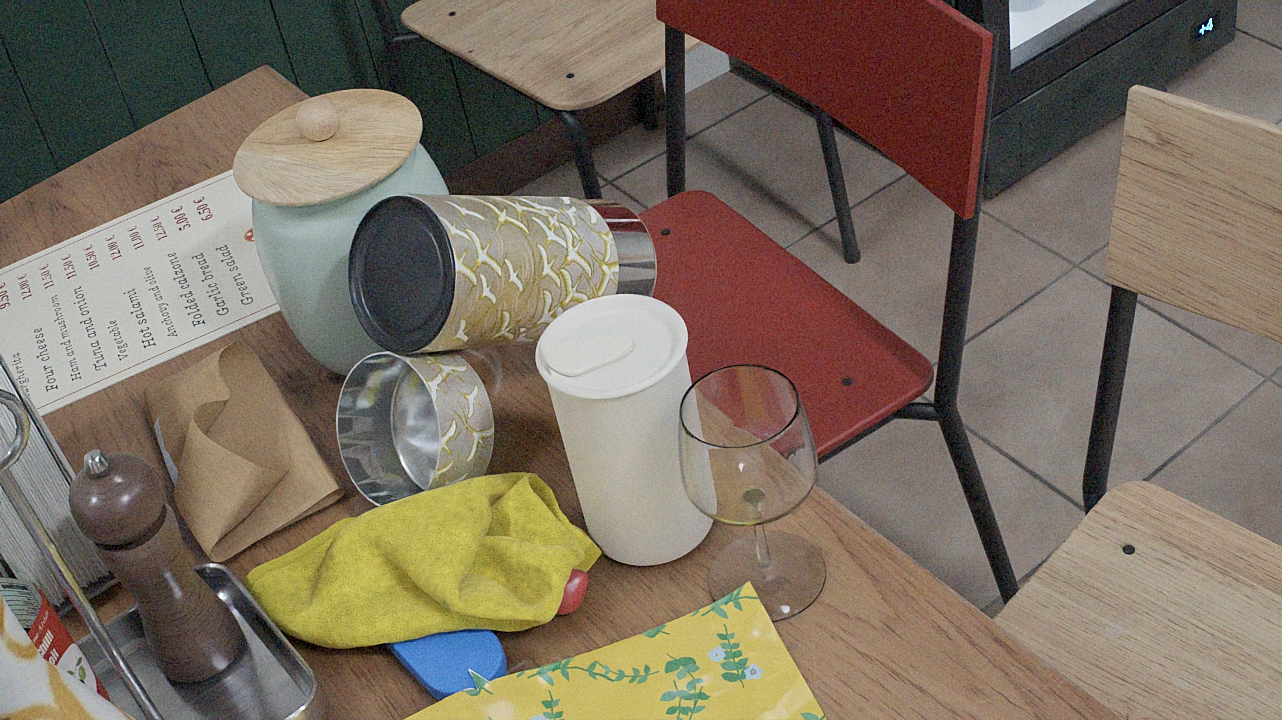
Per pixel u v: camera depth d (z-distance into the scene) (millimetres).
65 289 1186
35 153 1973
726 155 2492
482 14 2021
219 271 1169
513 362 1041
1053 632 1165
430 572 846
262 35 2101
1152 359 2006
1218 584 1171
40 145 1972
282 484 965
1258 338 2003
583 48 1914
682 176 1662
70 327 1147
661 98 2601
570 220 960
